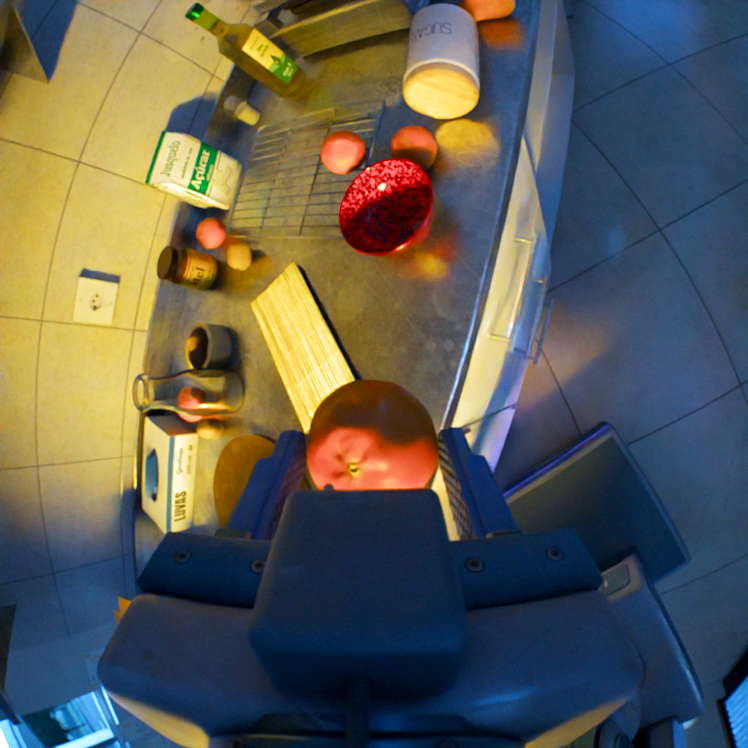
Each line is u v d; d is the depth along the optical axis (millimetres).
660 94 871
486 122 388
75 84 368
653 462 947
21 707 385
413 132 386
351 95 503
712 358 852
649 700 257
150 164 508
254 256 597
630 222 994
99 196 503
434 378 421
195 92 570
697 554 823
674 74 818
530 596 63
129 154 518
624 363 1015
